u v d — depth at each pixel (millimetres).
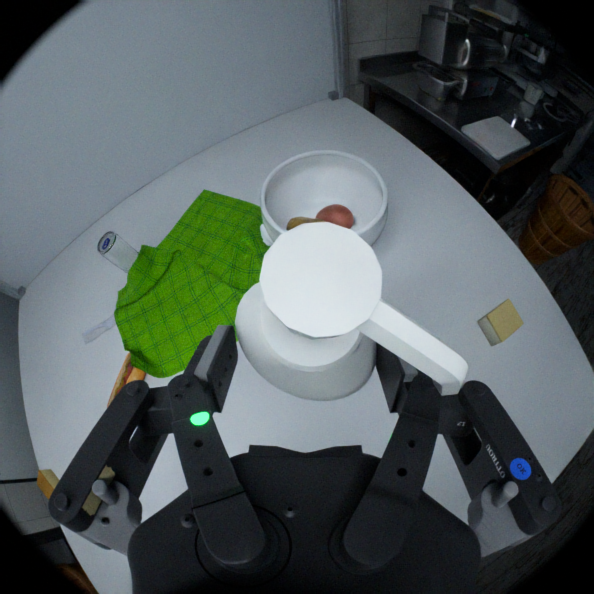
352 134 703
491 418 65
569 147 1178
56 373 542
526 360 421
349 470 57
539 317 446
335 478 56
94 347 555
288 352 80
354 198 527
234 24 445
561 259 1296
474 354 447
